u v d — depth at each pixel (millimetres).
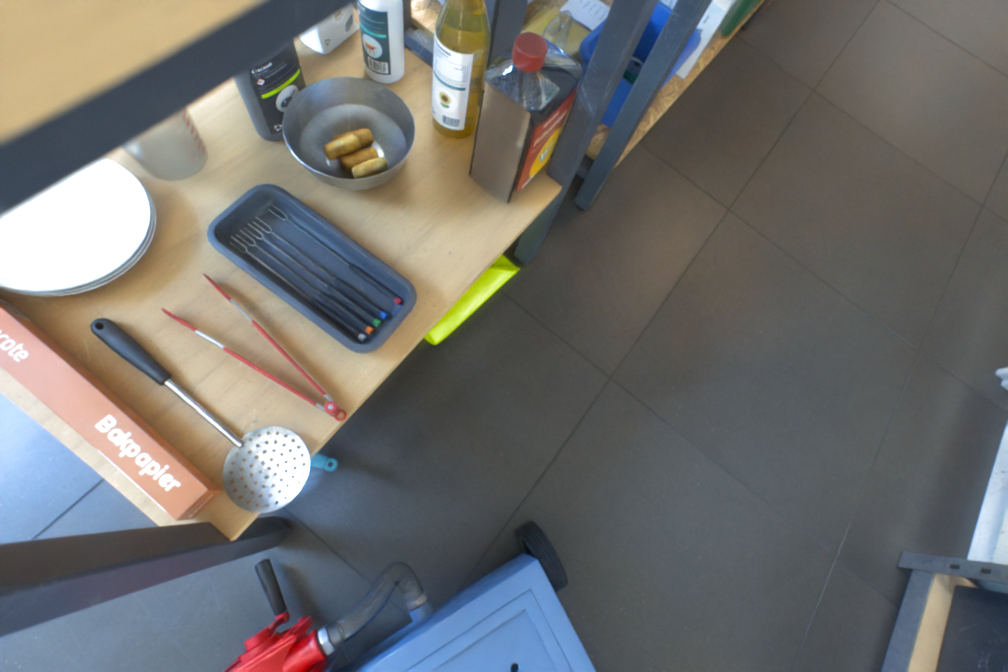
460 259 752
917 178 1451
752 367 1134
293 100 705
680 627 916
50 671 739
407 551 875
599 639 884
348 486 892
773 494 1039
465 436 961
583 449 996
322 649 647
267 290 681
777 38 1551
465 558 888
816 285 1249
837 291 1257
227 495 589
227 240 685
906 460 1126
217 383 629
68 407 550
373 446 924
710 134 1358
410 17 1107
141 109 156
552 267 1123
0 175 138
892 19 1688
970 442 1174
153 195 696
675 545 965
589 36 997
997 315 1325
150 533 440
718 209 1273
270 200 714
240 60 173
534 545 810
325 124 762
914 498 1097
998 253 1404
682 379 1090
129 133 158
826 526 1037
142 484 539
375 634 824
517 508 935
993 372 1258
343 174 757
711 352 1127
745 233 1263
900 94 1566
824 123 1460
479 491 932
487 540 905
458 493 924
